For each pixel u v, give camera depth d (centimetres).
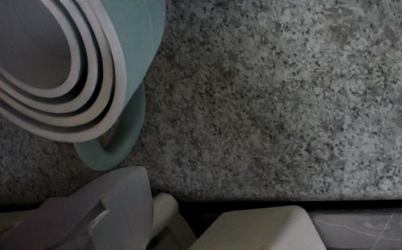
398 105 34.9
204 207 46.8
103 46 32.2
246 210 43.4
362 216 39.7
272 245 39.0
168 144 44.4
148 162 46.2
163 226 44.7
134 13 32.6
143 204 21.8
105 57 32.5
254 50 37.5
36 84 36.0
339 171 38.9
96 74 33.3
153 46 35.1
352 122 36.8
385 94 35.0
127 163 47.3
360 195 39.2
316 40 35.3
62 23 32.5
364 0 33.0
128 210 20.6
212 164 43.4
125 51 32.0
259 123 39.9
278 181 41.5
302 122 38.4
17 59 36.6
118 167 47.9
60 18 32.4
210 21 37.9
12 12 36.6
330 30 34.6
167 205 45.2
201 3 37.6
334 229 41.2
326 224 41.3
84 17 32.1
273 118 39.2
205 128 42.1
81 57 33.4
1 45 36.4
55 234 18.0
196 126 42.4
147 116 44.0
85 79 36.0
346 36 34.4
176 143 44.0
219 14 37.4
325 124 37.7
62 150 50.0
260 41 37.0
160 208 44.8
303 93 37.4
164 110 43.0
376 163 37.4
